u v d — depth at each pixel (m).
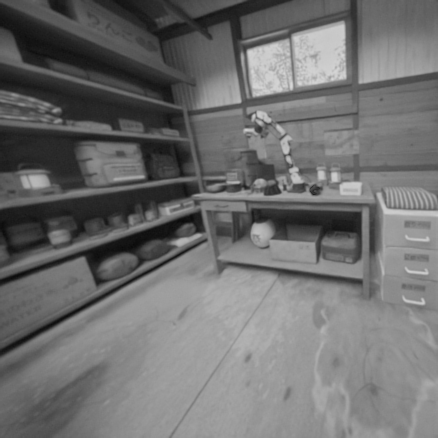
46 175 0.943
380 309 0.944
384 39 1.250
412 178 1.314
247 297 1.072
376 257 1.341
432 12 1.150
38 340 0.864
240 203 1.073
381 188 1.268
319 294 1.068
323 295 1.059
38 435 0.553
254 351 0.766
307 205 0.980
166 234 1.783
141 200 1.583
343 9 1.276
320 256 1.233
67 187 1.182
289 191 1.090
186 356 0.759
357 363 0.704
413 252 0.879
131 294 1.144
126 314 0.991
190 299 1.078
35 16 0.816
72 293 0.983
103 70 1.330
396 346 0.759
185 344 0.810
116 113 1.427
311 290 1.104
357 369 0.684
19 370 0.736
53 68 0.953
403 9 1.185
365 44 1.287
